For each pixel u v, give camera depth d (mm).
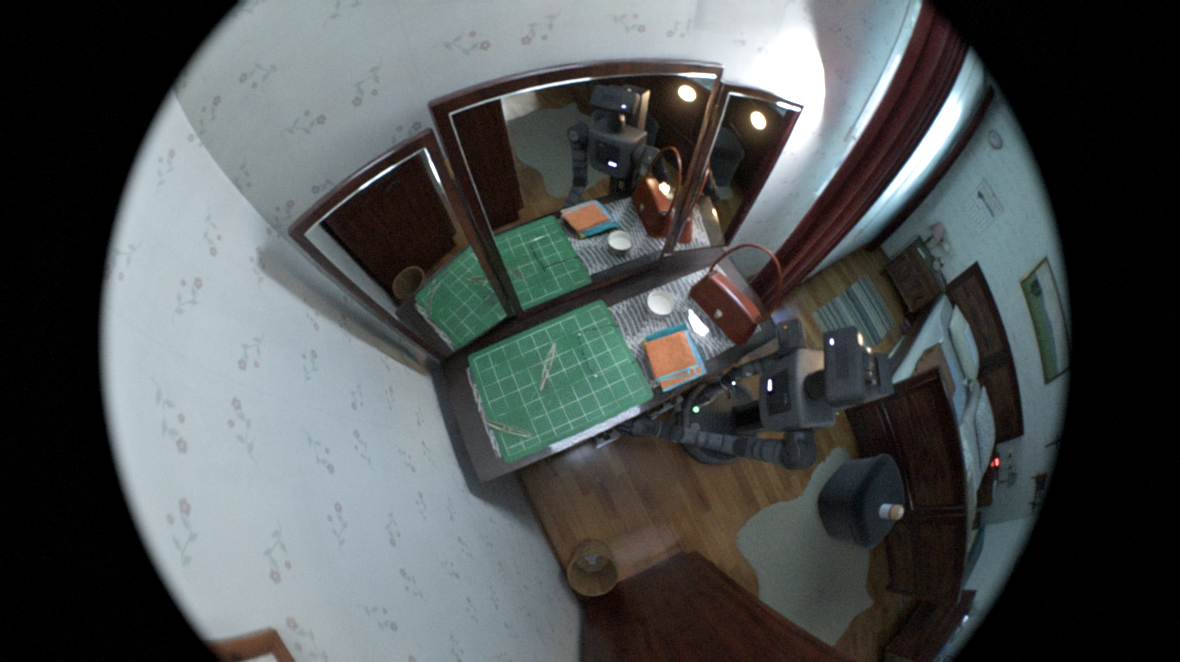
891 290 1915
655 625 720
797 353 704
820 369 634
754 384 1617
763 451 780
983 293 859
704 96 423
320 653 91
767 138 533
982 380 968
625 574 1248
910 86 167
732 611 607
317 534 223
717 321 938
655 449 1499
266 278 281
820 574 1116
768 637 405
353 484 353
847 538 1013
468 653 317
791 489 1373
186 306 109
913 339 1262
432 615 324
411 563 375
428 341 706
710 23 299
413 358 835
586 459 1484
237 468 145
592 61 323
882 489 937
